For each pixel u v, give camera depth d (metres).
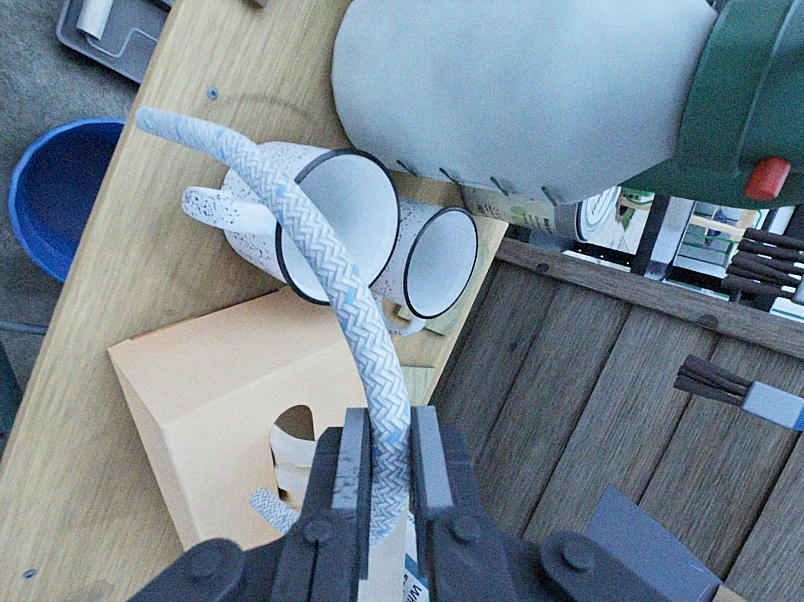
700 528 0.538
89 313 0.226
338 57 0.262
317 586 0.065
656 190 0.285
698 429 0.561
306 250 0.107
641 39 0.167
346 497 0.084
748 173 0.245
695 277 1.859
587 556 0.068
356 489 0.086
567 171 0.204
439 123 0.227
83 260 0.216
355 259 0.280
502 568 0.068
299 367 0.230
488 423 0.742
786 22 0.145
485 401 0.749
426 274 0.375
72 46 0.658
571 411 0.665
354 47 0.251
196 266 0.261
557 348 0.694
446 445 0.104
